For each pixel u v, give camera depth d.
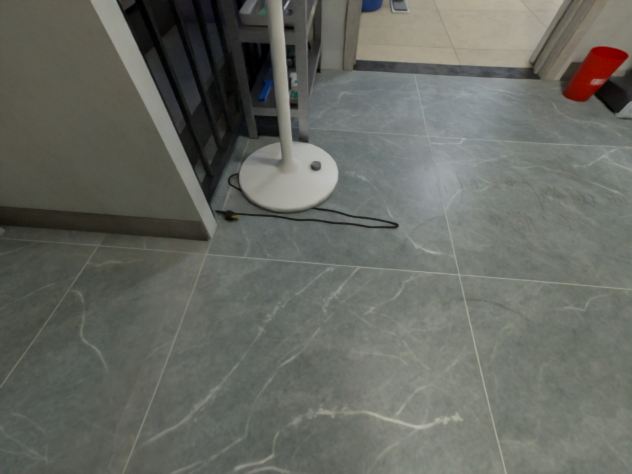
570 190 0.963
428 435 0.561
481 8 1.974
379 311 0.705
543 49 1.409
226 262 0.778
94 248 0.797
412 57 1.531
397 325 0.686
